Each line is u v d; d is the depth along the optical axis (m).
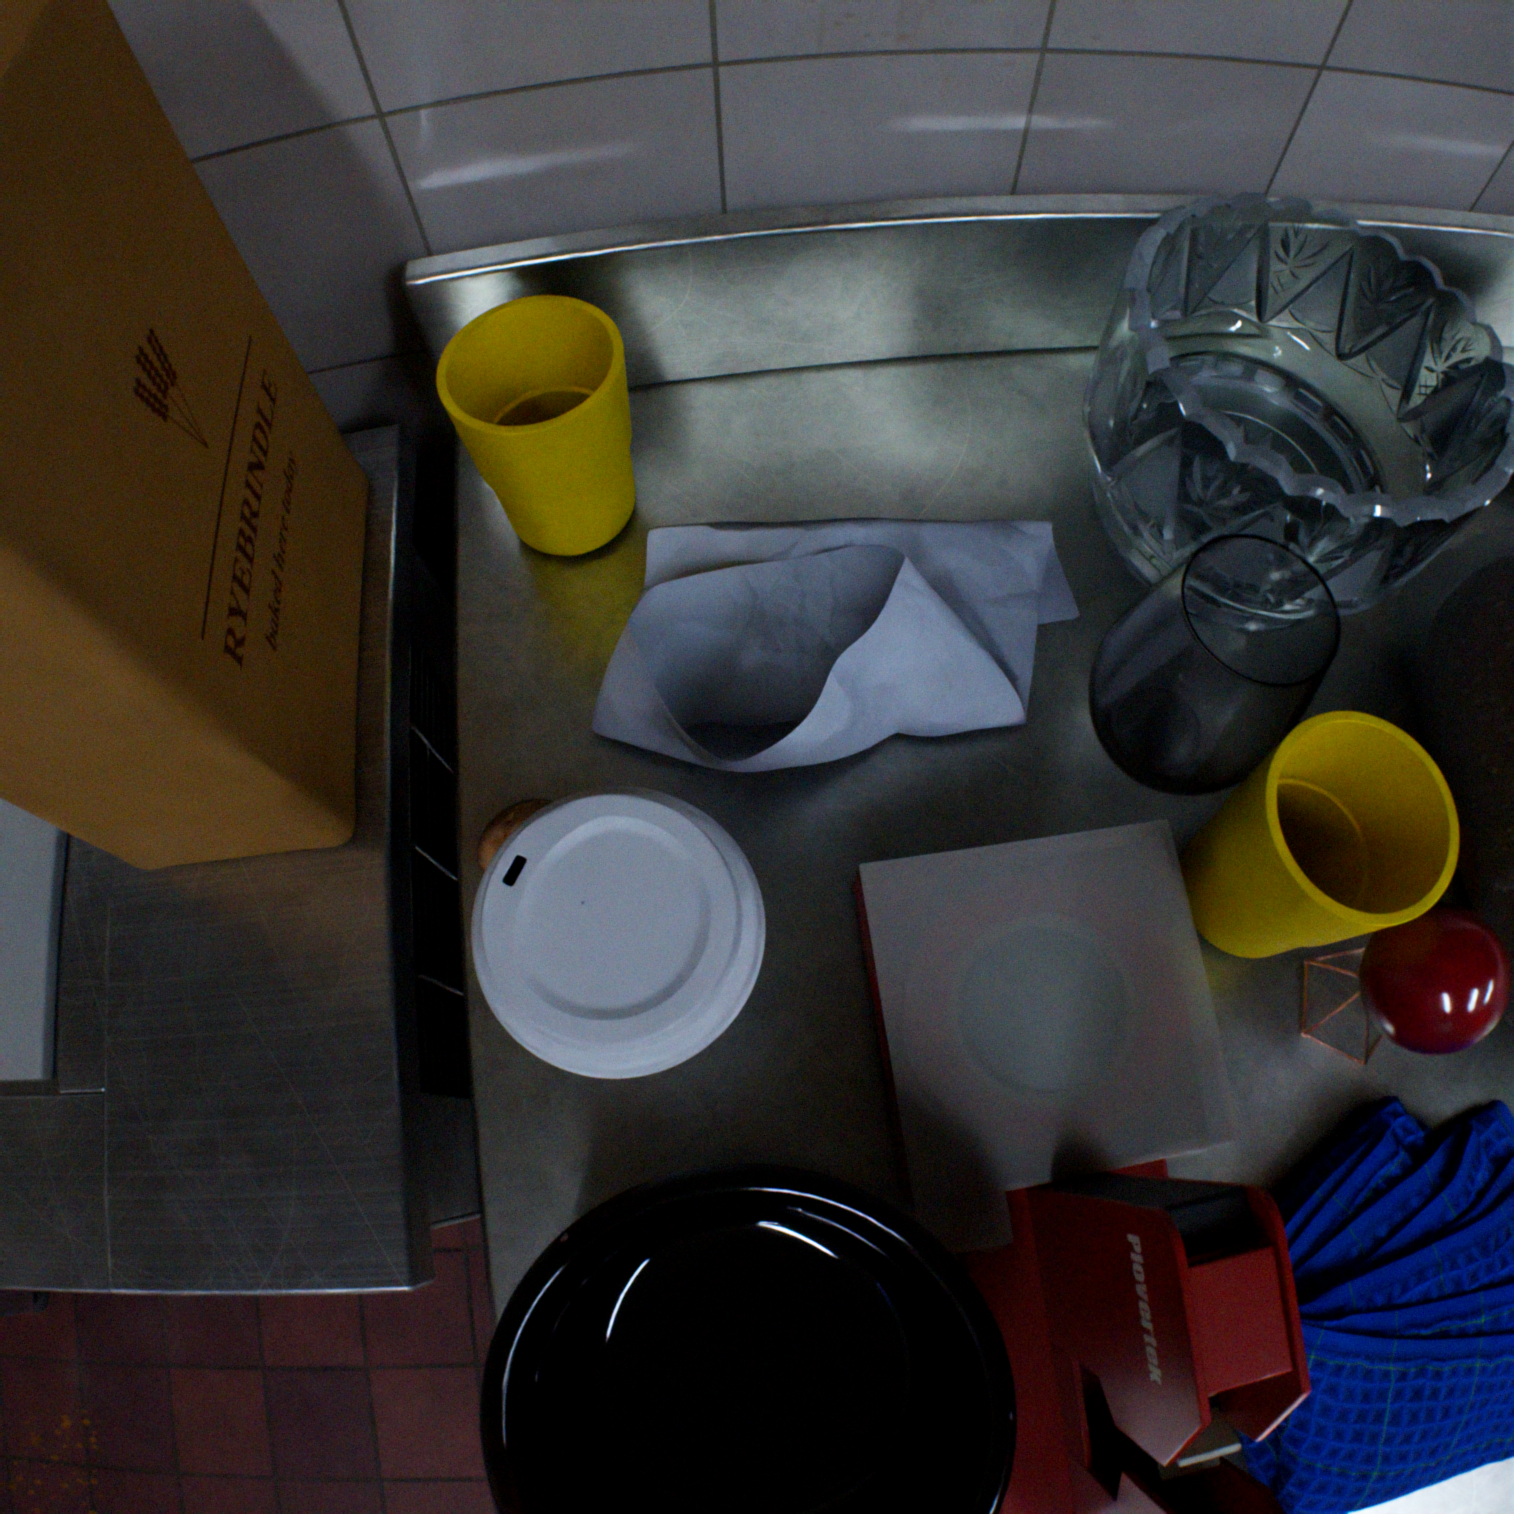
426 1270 0.383
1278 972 0.406
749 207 0.465
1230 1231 0.232
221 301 0.335
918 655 0.391
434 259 0.429
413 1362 1.124
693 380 0.523
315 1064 0.398
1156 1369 0.234
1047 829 0.431
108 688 0.270
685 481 0.499
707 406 0.516
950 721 0.423
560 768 0.444
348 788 0.431
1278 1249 0.220
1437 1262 0.327
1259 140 0.440
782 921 0.419
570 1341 0.338
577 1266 0.291
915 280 0.470
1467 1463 0.310
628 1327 0.353
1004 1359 0.274
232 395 0.344
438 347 0.467
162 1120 0.388
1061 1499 0.323
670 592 0.440
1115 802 0.435
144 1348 1.116
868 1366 0.347
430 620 0.611
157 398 0.287
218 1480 1.056
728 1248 0.364
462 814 0.437
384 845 0.433
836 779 0.441
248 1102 0.392
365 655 0.467
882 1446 0.334
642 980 0.287
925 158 0.446
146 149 0.274
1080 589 0.474
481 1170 0.385
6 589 0.215
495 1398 0.271
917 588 0.394
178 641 0.295
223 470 0.334
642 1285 0.359
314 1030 0.403
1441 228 0.446
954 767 0.442
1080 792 0.437
